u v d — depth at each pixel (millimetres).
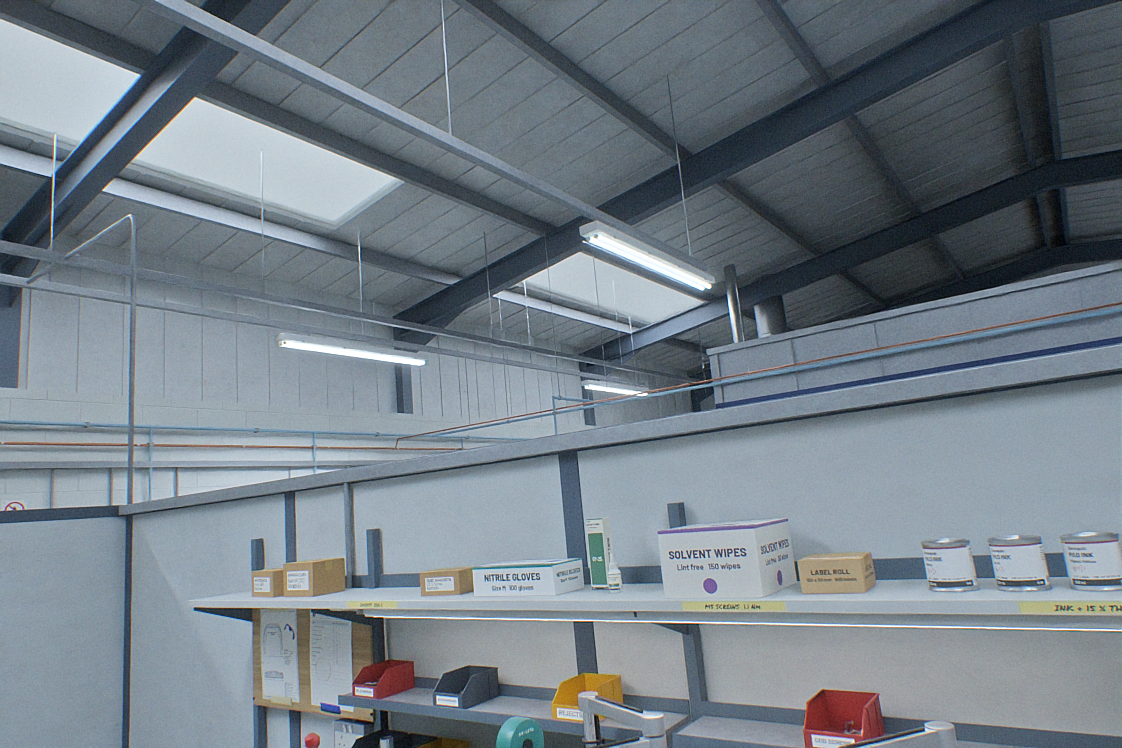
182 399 6179
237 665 2675
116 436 5706
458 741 1960
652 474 1740
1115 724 1194
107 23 3962
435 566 2132
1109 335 4814
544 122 5629
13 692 2854
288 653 2424
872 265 10682
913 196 8536
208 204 5734
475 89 5109
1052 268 11452
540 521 1923
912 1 5169
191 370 6410
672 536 1427
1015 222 10159
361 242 6850
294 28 4245
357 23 4321
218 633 2768
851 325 5784
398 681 2036
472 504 2070
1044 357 1268
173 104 4080
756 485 1588
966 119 7002
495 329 9947
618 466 1798
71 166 4793
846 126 6661
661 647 1684
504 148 5854
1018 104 6635
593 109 5618
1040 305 5057
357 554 2340
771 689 1528
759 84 5752
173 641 2955
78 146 4627
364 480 2351
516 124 5599
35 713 2898
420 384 8622
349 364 7826
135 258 3552
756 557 1328
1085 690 1221
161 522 3103
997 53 6024
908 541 1401
